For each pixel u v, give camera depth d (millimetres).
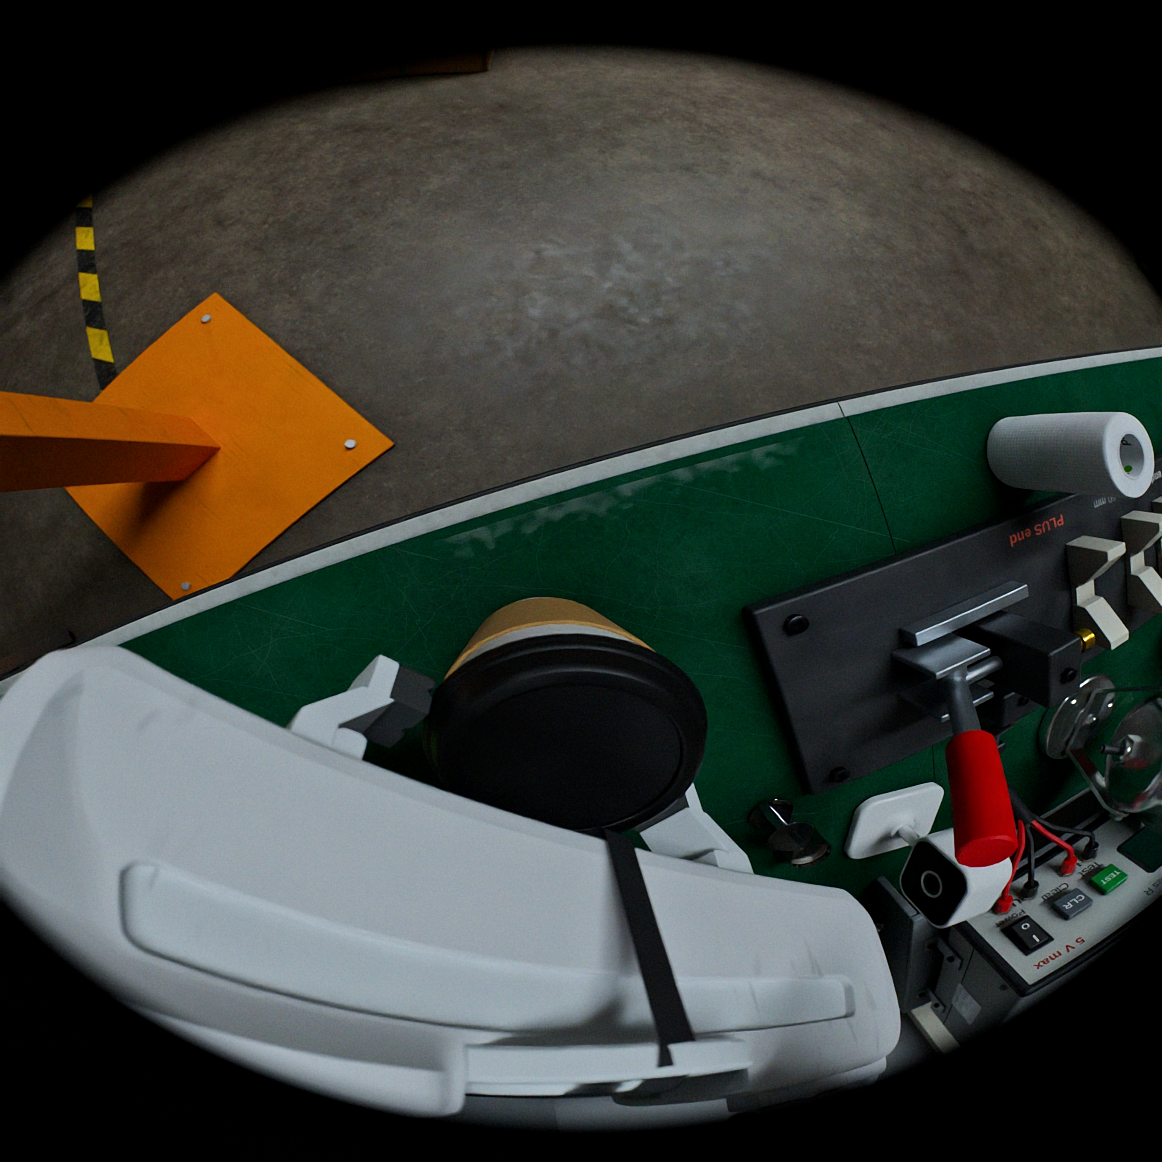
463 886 78
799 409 225
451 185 823
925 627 230
